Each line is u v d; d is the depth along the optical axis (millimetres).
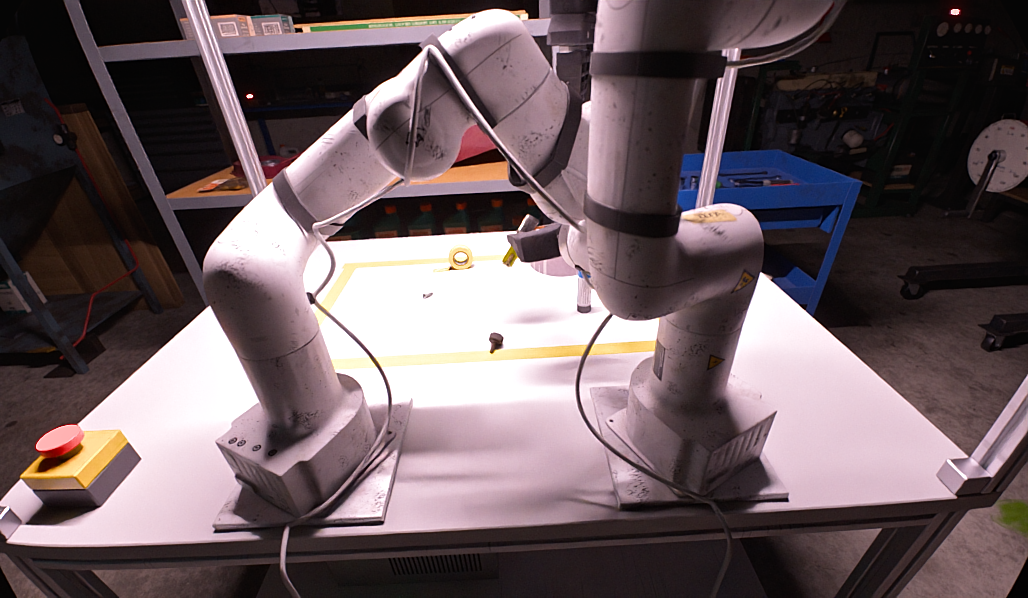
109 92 1087
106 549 446
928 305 2211
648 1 232
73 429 478
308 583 969
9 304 2262
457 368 664
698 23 231
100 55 1045
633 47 246
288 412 436
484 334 739
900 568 533
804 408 558
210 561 479
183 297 2687
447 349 707
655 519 442
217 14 3928
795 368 625
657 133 259
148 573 1231
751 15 255
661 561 973
